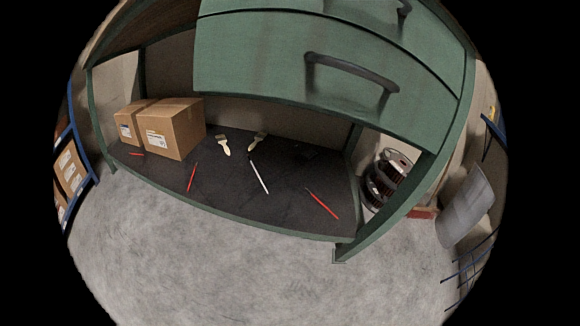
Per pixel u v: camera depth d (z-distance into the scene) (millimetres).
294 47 147
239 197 514
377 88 155
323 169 697
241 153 701
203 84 192
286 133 910
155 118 467
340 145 888
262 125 904
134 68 669
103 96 535
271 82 181
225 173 589
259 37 143
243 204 495
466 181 414
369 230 378
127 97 869
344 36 124
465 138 504
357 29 112
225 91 196
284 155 735
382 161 812
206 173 572
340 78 161
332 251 565
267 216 475
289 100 209
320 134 872
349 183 648
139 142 607
